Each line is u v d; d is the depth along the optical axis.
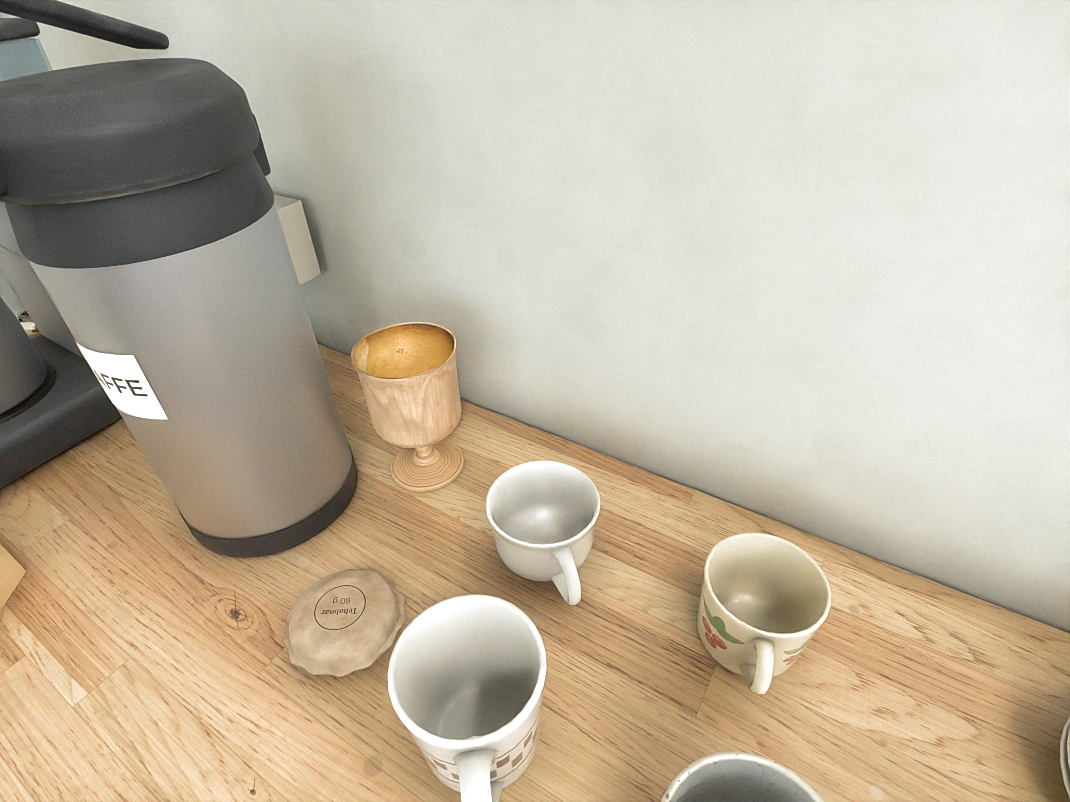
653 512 0.494
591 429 0.548
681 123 0.354
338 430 0.480
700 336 0.430
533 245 0.465
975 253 0.309
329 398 0.462
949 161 0.293
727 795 0.286
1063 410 0.327
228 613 0.426
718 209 0.371
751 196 0.356
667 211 0.390
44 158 0.265
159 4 0.539
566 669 0.388
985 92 0.270
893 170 0.309
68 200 0.279
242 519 0.434
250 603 0.433
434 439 0.479
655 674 0.384
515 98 0.402
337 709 0.370
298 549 0.471
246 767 0.344
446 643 0.342
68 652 0.403
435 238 0.518
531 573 0.419
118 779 0.338
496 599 0.326
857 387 0.387
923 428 0.378
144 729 0.361
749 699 0.369
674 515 0.490
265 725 0.363
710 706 0.367
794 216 0.349
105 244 0.297
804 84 0.308
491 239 0.484
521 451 0.557
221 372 0.362
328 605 0.399
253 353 0.371
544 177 0.425
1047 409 0.331
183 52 0.558
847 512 0.446
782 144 0.331
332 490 0.477
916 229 0.318
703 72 0.331
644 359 0.469
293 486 0.439
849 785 0.329
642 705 0.368
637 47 0.343
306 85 0.498
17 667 0.394
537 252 0.467
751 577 0.415
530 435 0.574
